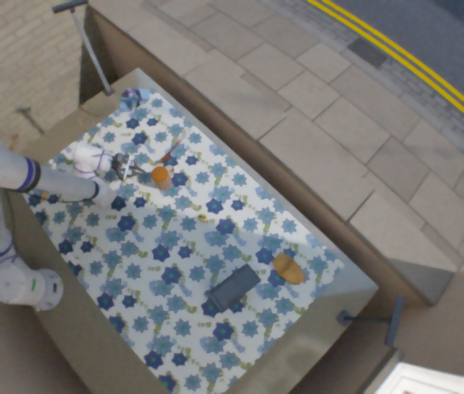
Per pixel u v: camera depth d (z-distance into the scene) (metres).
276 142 1.495
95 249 1.364
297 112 2.745
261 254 1.380
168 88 1.990
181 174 1.525
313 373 1.701
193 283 1.321
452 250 2.265
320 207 1.510
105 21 2.000
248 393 1.145
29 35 1.819
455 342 0.886
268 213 1.457
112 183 1.496
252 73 2.918
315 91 2.856
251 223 1.436
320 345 1.227
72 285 1.295
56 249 1.356
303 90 2.856
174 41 1.765
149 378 1.156
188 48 1.741
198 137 1.611
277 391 1.149
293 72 2.943
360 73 2.989
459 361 0.792
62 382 1.475
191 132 1.622
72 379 1.588
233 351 1.212
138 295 1.292
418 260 1.277
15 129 2.296
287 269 1.319
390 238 1.317
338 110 2.775
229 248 1.387
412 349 1.085
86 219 1.419
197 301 1.291
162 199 1.470
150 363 1.180
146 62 1.962
